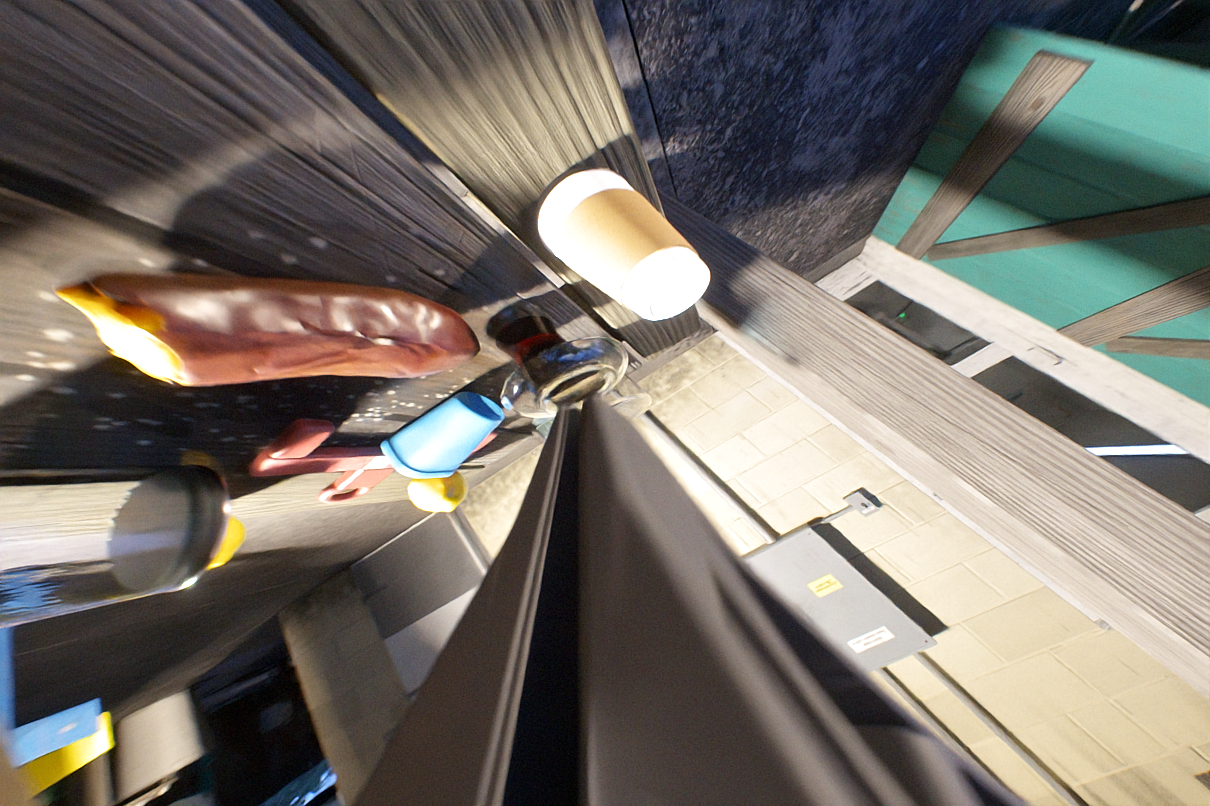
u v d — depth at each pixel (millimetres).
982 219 1319
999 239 1312
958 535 1429
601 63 163
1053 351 1574
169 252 148
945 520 1452
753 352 694
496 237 215
